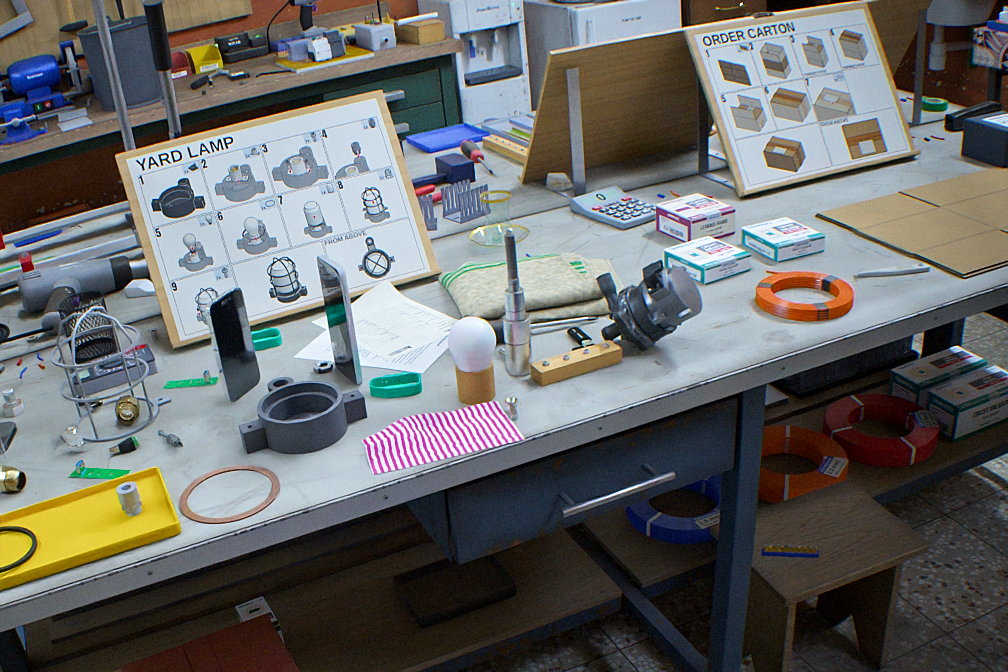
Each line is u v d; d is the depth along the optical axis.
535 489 1.299
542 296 1.433
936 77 4.000
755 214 1.676
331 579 2.067
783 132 1.757
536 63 4.018
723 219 1.593
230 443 1.305
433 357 1.408
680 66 1.828
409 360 1.413
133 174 1.558
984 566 2.007
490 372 1.264
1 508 1.270
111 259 1.839
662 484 1.363
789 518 1.800
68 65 3.543
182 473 1.263
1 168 3.200
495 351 1.395
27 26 3.547
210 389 1.446
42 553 1.158
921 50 1.911
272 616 1.842
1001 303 1.338
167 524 1.164
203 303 1.578
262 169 1.593
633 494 1.355
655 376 1.266
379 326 1.522
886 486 1.991
